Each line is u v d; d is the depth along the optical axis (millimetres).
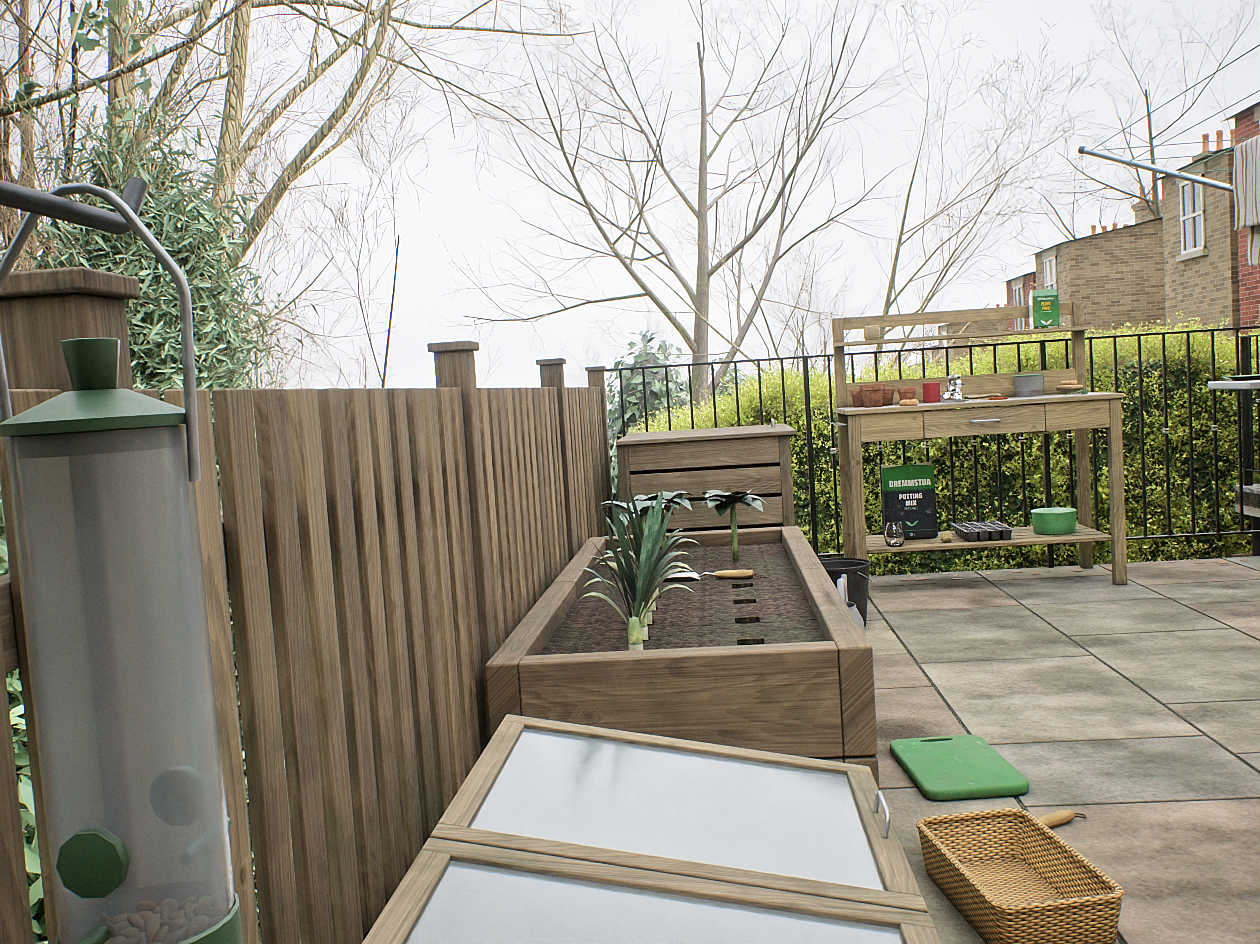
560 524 3818
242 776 1245
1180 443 10146
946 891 2163
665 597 3251
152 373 5687
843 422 5573
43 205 372
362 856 1642
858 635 2400
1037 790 2692
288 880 1354
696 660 2323
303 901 1419
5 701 846
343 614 1617
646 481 4845
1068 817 2480
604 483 5386
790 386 10702
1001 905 1903
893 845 1648
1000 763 2810
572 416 4312
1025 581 5320
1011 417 5069
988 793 2658
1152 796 2610
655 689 2333
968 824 2305
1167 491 5577
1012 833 2312
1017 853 2305
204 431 1202
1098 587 5067
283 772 1358
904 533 5386
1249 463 8542
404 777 1860
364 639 1732
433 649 2081
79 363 393
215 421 1266
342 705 1578
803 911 1411
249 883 1246
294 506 1444
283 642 1395
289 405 1486
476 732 2421
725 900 1416
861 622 3975
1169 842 2357
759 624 2806
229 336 6167
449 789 2136
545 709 2351
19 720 4014
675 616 2978
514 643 2540
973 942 1998
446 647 2183
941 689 3602
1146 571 5376
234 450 1274
